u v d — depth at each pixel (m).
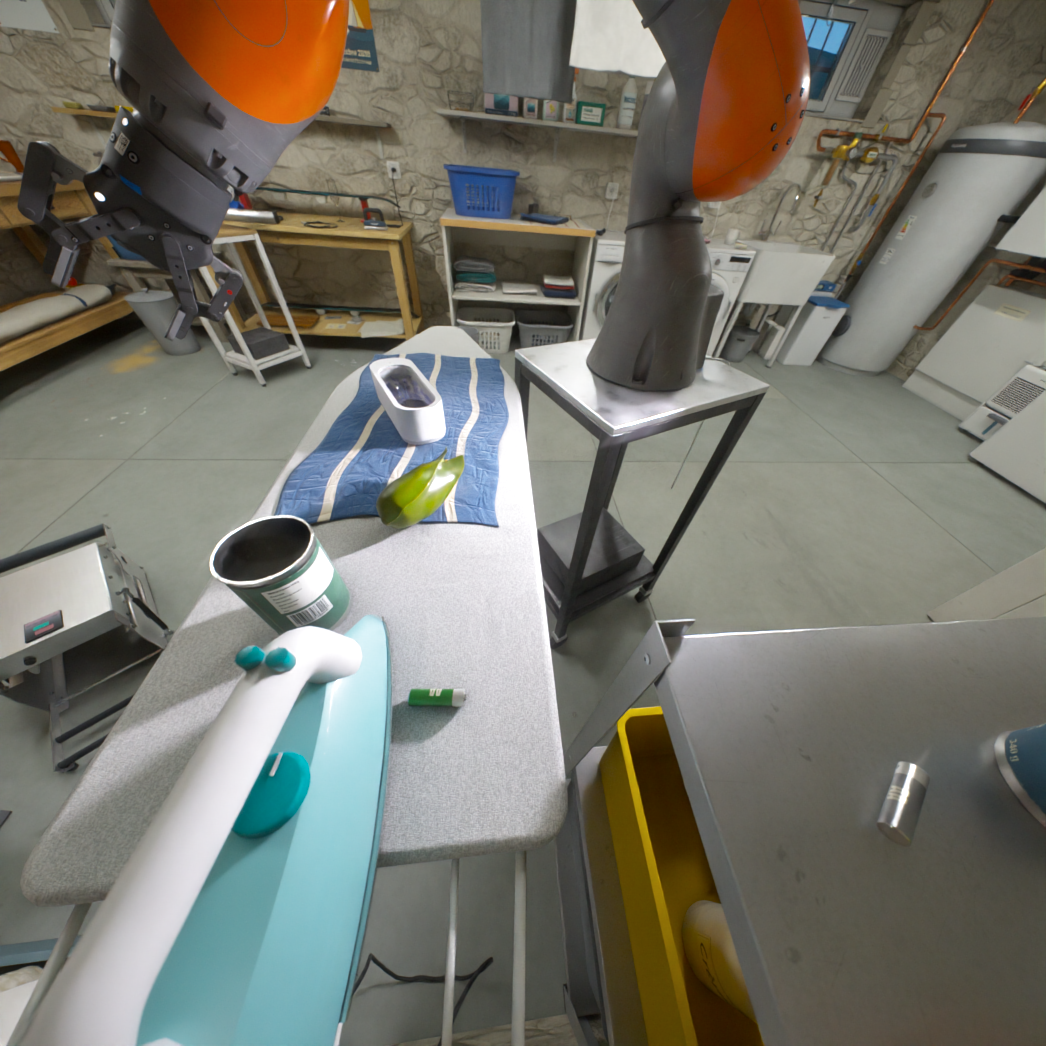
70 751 0.970
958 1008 0.166
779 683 0.268
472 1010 0.725
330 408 0.641
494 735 0.301
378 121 2.337
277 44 0.269
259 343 2.320
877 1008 0.165
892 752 0.240
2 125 2.217
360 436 0.586
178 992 0.157
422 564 0.418
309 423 2.142
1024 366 2.458
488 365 0.814
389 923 0.797
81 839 0.241
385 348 2.991
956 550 1.773
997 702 0.270
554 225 2.406
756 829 0.207
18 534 1.444
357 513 0.462
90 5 1.978
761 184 2.738
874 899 0.190
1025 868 0.203
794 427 2.540
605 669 1.231
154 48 0.255
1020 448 2.148
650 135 0.517
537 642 0.361
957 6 2.197
